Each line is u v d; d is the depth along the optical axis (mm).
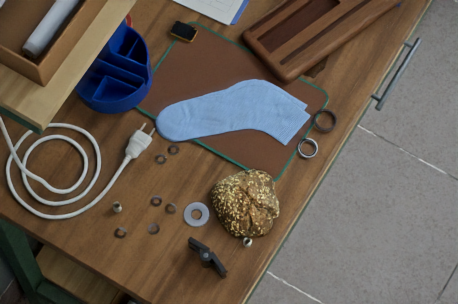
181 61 2415
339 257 3133
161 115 2370
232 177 2298
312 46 2398
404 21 2443
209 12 2454
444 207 3175
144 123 2362
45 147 2361
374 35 2433
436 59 3325
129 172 2340
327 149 2349
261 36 2418
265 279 3116
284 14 2429
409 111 3272
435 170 3212
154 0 2469
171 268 2272
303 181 2327
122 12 1917
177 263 2275
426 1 2464
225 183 2293
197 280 2263
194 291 2255
